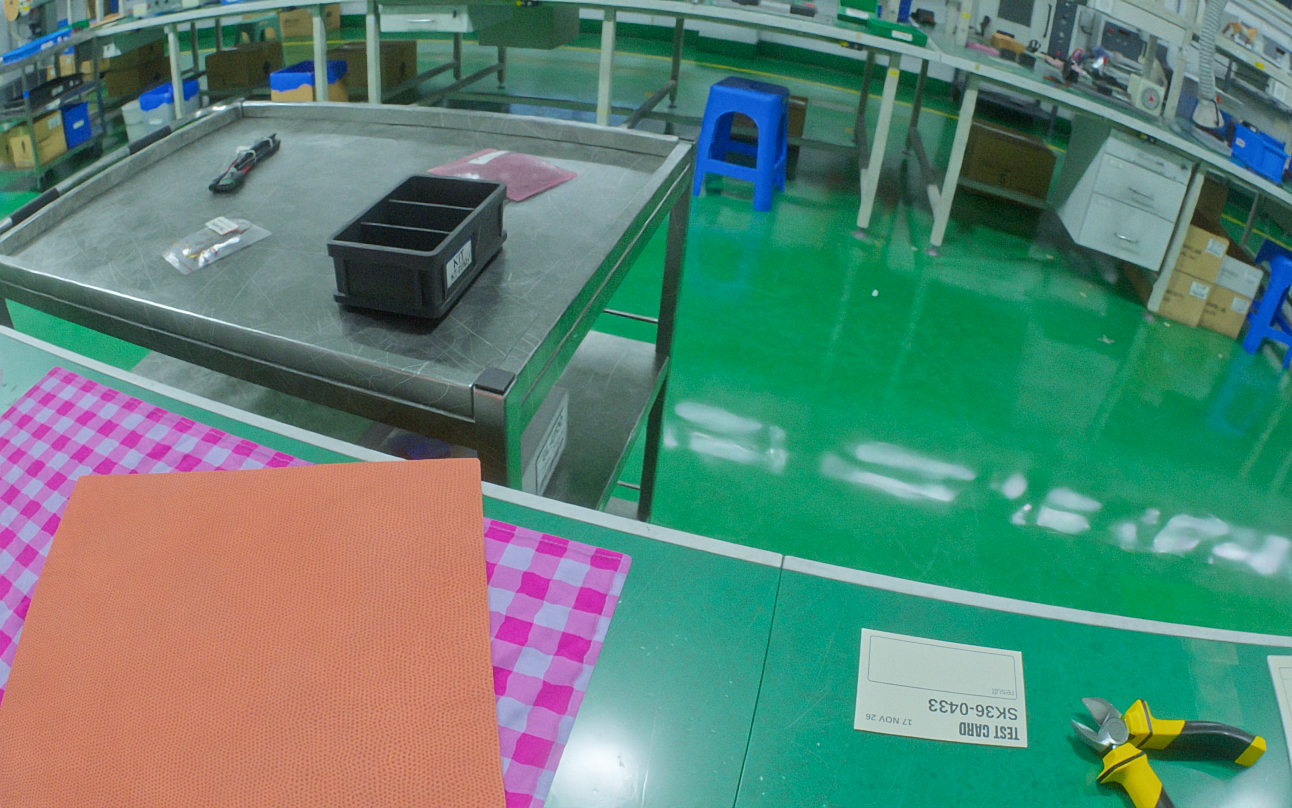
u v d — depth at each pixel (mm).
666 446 1699
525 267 660
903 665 354
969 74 2245
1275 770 263
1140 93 2147
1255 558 1450
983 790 292
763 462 1678
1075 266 2823
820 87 4855
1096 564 1453
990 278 2586
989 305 2405
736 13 2299
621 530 423
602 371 1055
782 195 2998
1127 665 346
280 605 352
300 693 311
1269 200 2987
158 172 862
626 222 689
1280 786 252
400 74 3955
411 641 347
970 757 308
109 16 3628
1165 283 2396
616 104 3940
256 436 457
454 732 309
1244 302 2403
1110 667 346
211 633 330
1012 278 2615
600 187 824
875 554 1471
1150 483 1692
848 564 1447
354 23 6230
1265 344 2542
